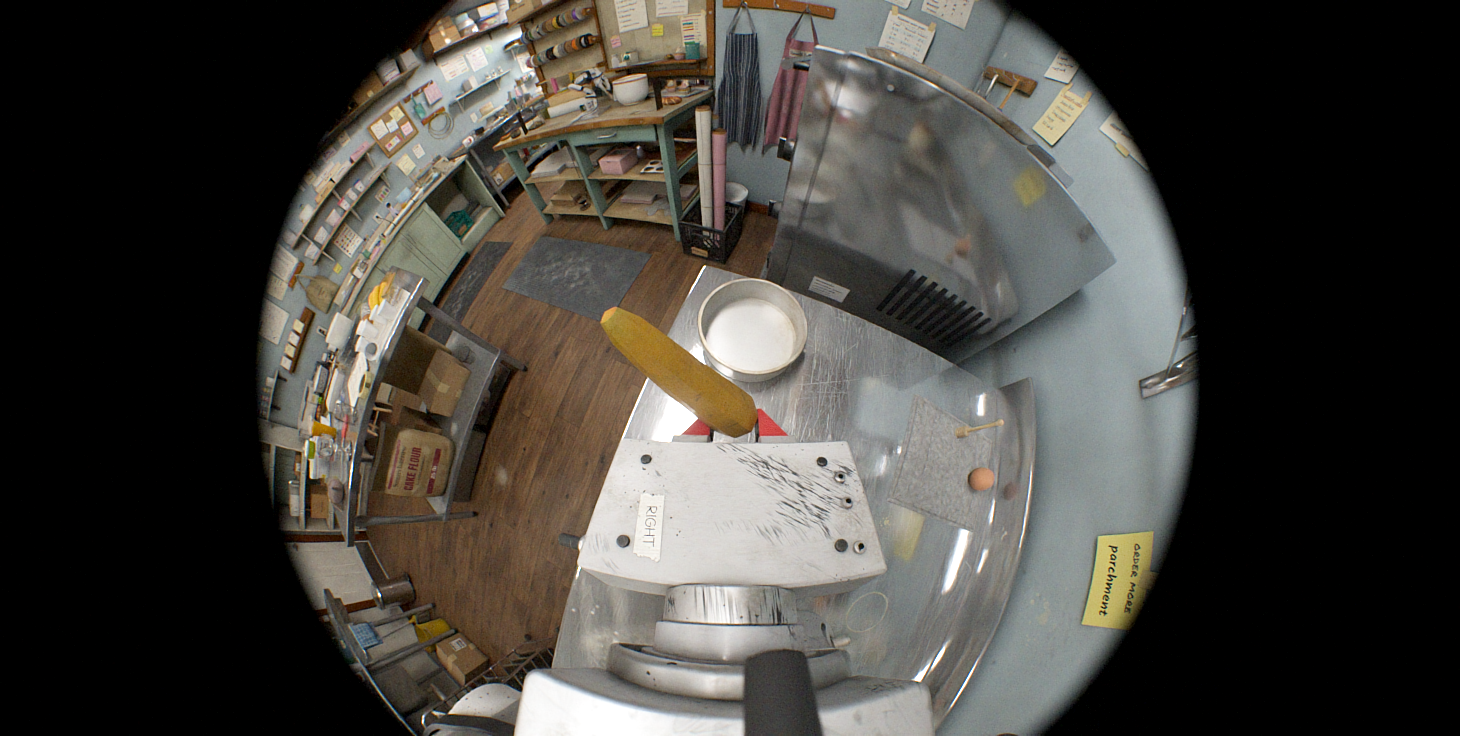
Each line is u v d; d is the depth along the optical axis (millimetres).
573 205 1594
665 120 799
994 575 238
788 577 86
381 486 444
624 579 89
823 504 113
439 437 815
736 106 994
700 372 129
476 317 1466
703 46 678
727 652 55
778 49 611
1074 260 148
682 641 61
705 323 422
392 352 447
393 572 702
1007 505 286
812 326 436
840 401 397
